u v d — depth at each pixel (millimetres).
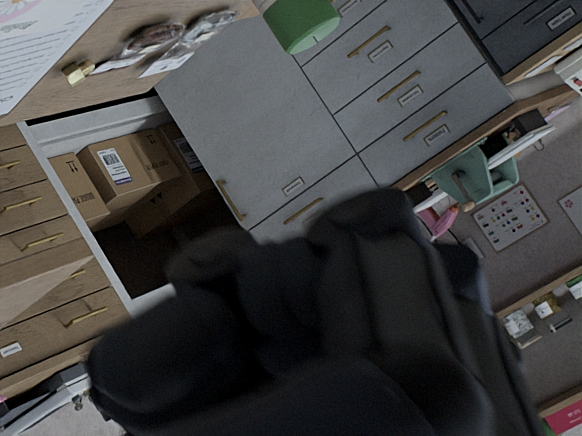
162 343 177
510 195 4742
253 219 4594
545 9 3827
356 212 176
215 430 138
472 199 4074
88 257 1251
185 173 4961
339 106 4322
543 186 4669
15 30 1053
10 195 4012
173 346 177
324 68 4331
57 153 4578
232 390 201
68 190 4539
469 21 4012
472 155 4100
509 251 4784
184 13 1628
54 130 4402
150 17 1571
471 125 4063
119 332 179
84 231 4212
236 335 183
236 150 4588
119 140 4811
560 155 4614
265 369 198
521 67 3925
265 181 4539
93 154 4682
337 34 4283
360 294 157
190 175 4952
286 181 4489
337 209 179
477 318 181
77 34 1472
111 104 5229
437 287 164
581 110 4545
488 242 4826
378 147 4263
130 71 1730
